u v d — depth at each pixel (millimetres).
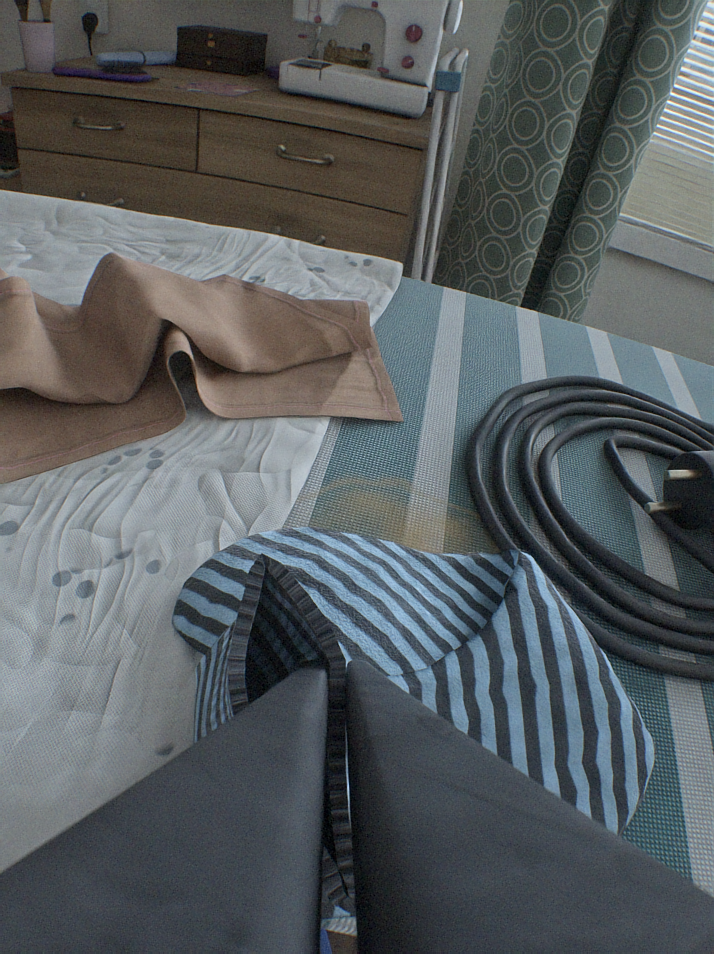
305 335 277
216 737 50
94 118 1040
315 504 220
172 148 1066
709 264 1523
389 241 1133
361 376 278
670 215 1472
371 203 1087
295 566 173
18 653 153
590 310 1727
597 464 270
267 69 1221
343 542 189
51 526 187
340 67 1087
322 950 759
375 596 172
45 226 354
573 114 925
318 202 1102
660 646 198
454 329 340
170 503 205
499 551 219
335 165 1049
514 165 1026
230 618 160
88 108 1028
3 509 188
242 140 1040
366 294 345
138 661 159
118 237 355
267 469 224
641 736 156
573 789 146
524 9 929
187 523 199
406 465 245
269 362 267
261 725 55
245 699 86
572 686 160
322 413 253
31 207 369
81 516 193
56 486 200
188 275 330
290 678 82
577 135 1147
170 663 160
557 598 178
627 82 915
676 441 291
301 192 1099
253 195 1111
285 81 1057
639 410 314
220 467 221
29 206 370
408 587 183
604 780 147
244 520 204
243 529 201
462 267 1228
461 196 1208
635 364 355
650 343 1757
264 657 118
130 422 229
